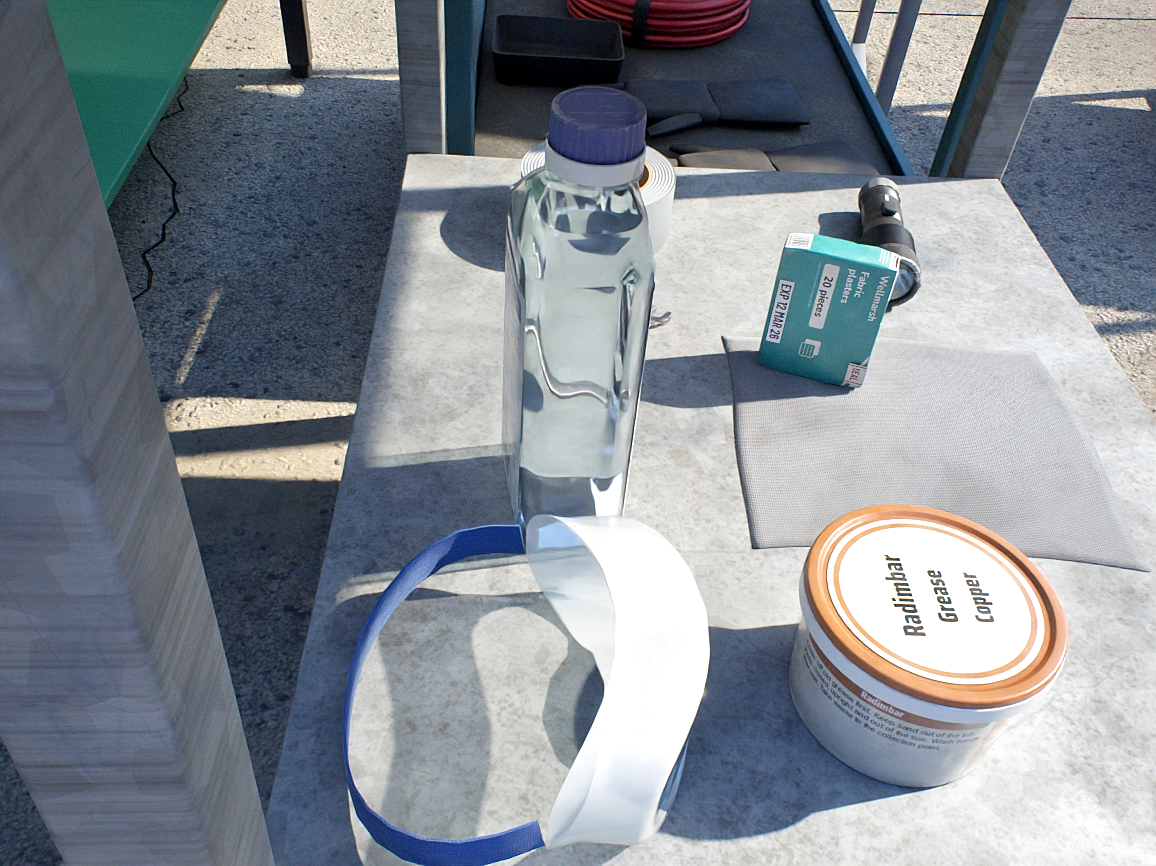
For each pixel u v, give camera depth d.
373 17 1.916
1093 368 0.729
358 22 1.894
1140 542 0.609
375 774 0.468
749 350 0.719
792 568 0.575
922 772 0.471
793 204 0.874
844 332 0.667
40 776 0.231
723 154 1.142
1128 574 0.590
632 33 1.376
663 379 0.691
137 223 1.363
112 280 0.180
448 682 0.506
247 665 0.880
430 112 0.875
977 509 0.618
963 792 0.483
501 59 1.261
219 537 0.981
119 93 1.125
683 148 1.163
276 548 0.975
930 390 0.699
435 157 0.893
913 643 0.445
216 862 0.263
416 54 0.843
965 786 0.485
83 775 0.232
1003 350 0.737
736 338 0.729
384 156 1.544
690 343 0.722
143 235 1.344
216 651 0.251
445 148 0.909
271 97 1.654
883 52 1.951
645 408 0.667
